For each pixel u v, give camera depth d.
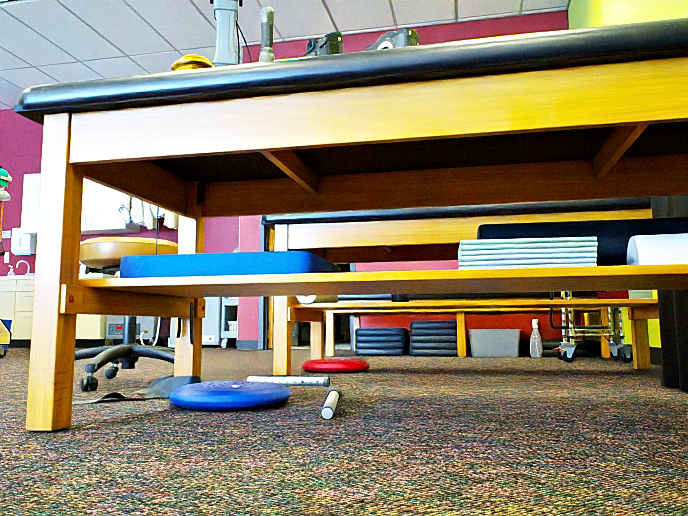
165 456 0.991
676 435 1.158
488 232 1.447
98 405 1.658
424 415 1.439
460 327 4.218
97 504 0.721
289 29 6.026
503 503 0.717
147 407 1.611
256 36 6.167
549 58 1.060
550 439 1.123
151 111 1.261
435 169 1.777
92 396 1.881
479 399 1.752
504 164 1.737
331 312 4.410
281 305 2.666
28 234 7.640
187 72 1.210
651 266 1.096
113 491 0.779
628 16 3.623
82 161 1.284
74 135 1.296
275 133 1.194
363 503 0.720
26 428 1.227
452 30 5.920
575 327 3.677
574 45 1.045
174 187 1.823
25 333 6.987
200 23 5.898
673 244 1.165
